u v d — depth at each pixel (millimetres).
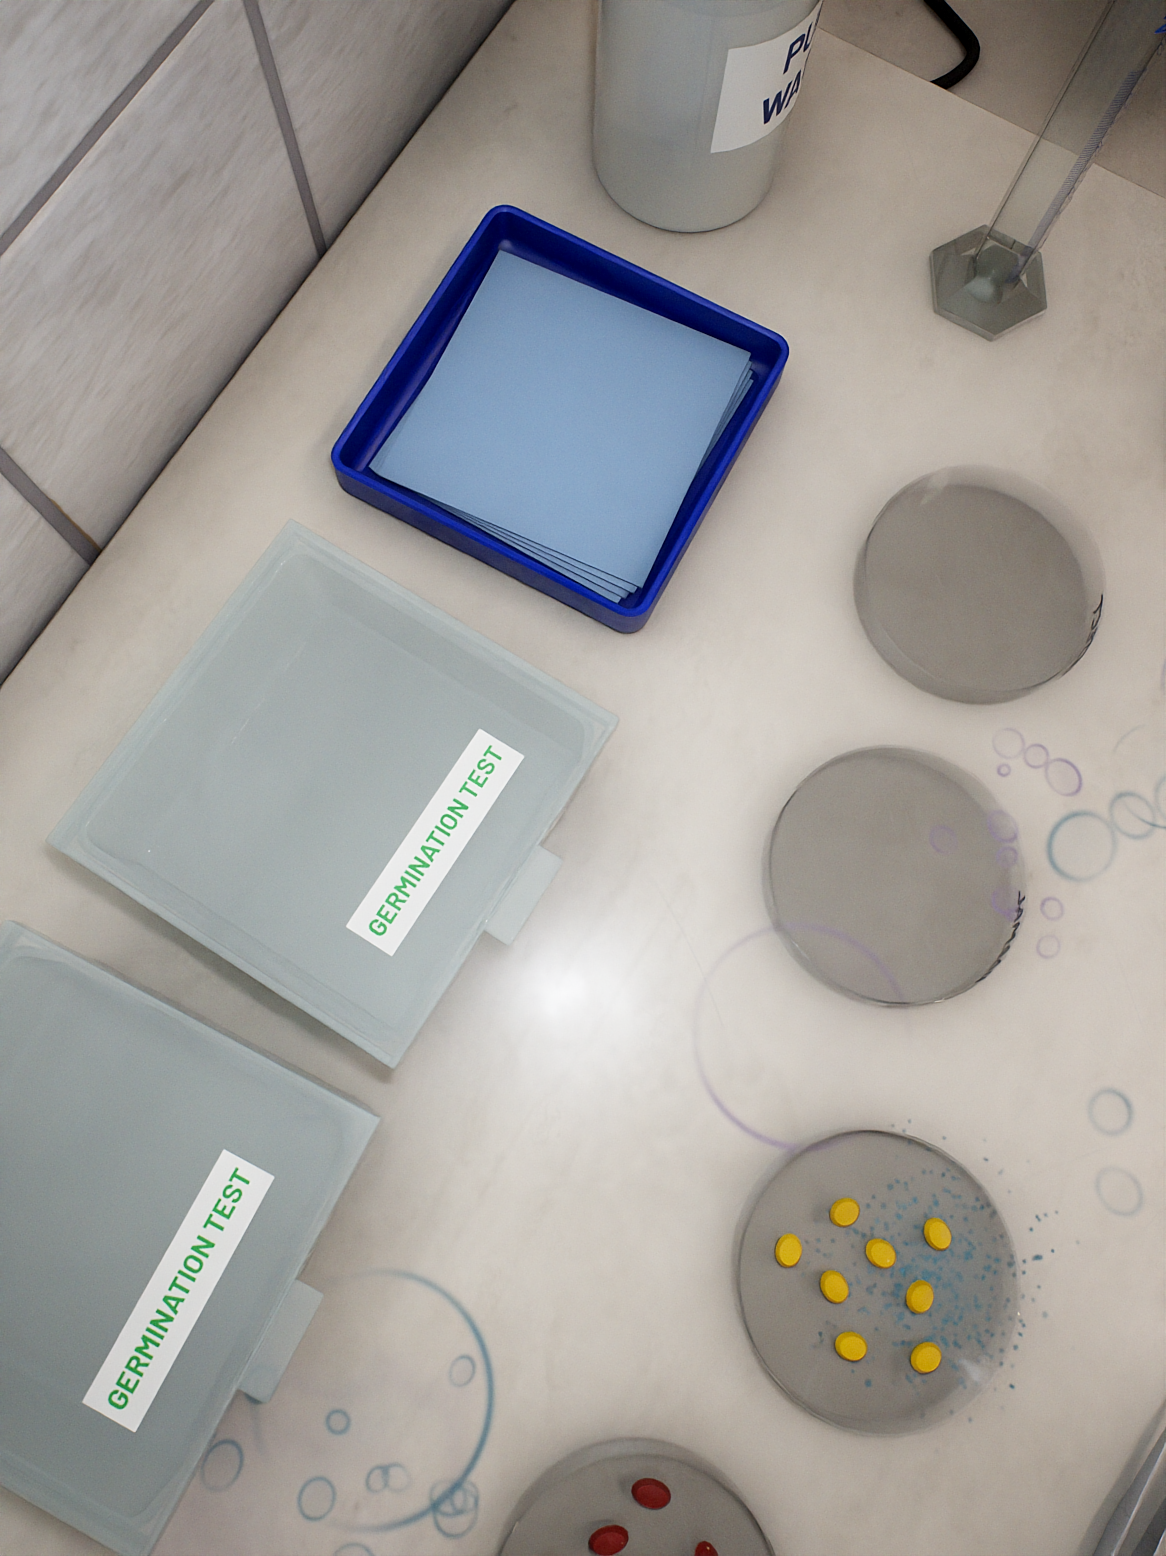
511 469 403
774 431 419
